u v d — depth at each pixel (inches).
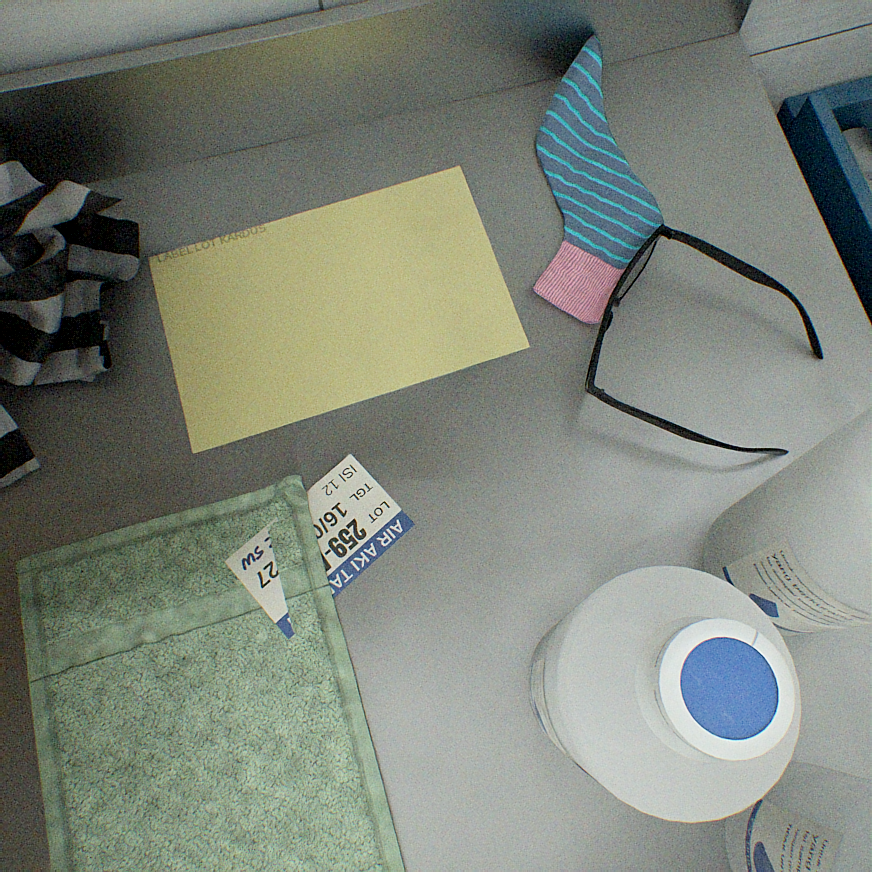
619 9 21.13
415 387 20.01
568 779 17.04
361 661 17.95
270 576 18.46
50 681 17.95
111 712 17.69
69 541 19.08
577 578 18.36
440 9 19.64
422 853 16.71
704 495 18.87
